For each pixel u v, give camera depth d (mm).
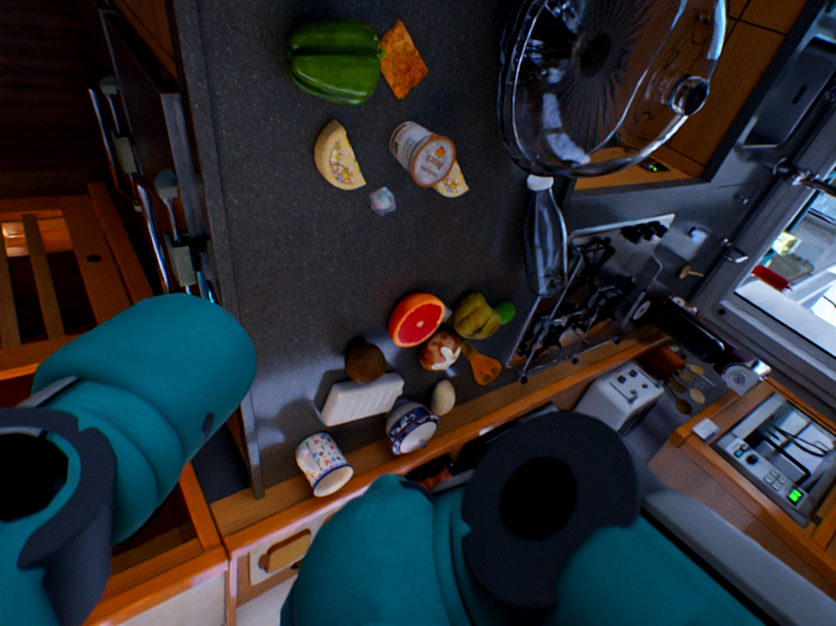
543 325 1187
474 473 63
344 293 774
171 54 512
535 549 51
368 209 694
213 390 81
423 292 898
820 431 1610
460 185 749
